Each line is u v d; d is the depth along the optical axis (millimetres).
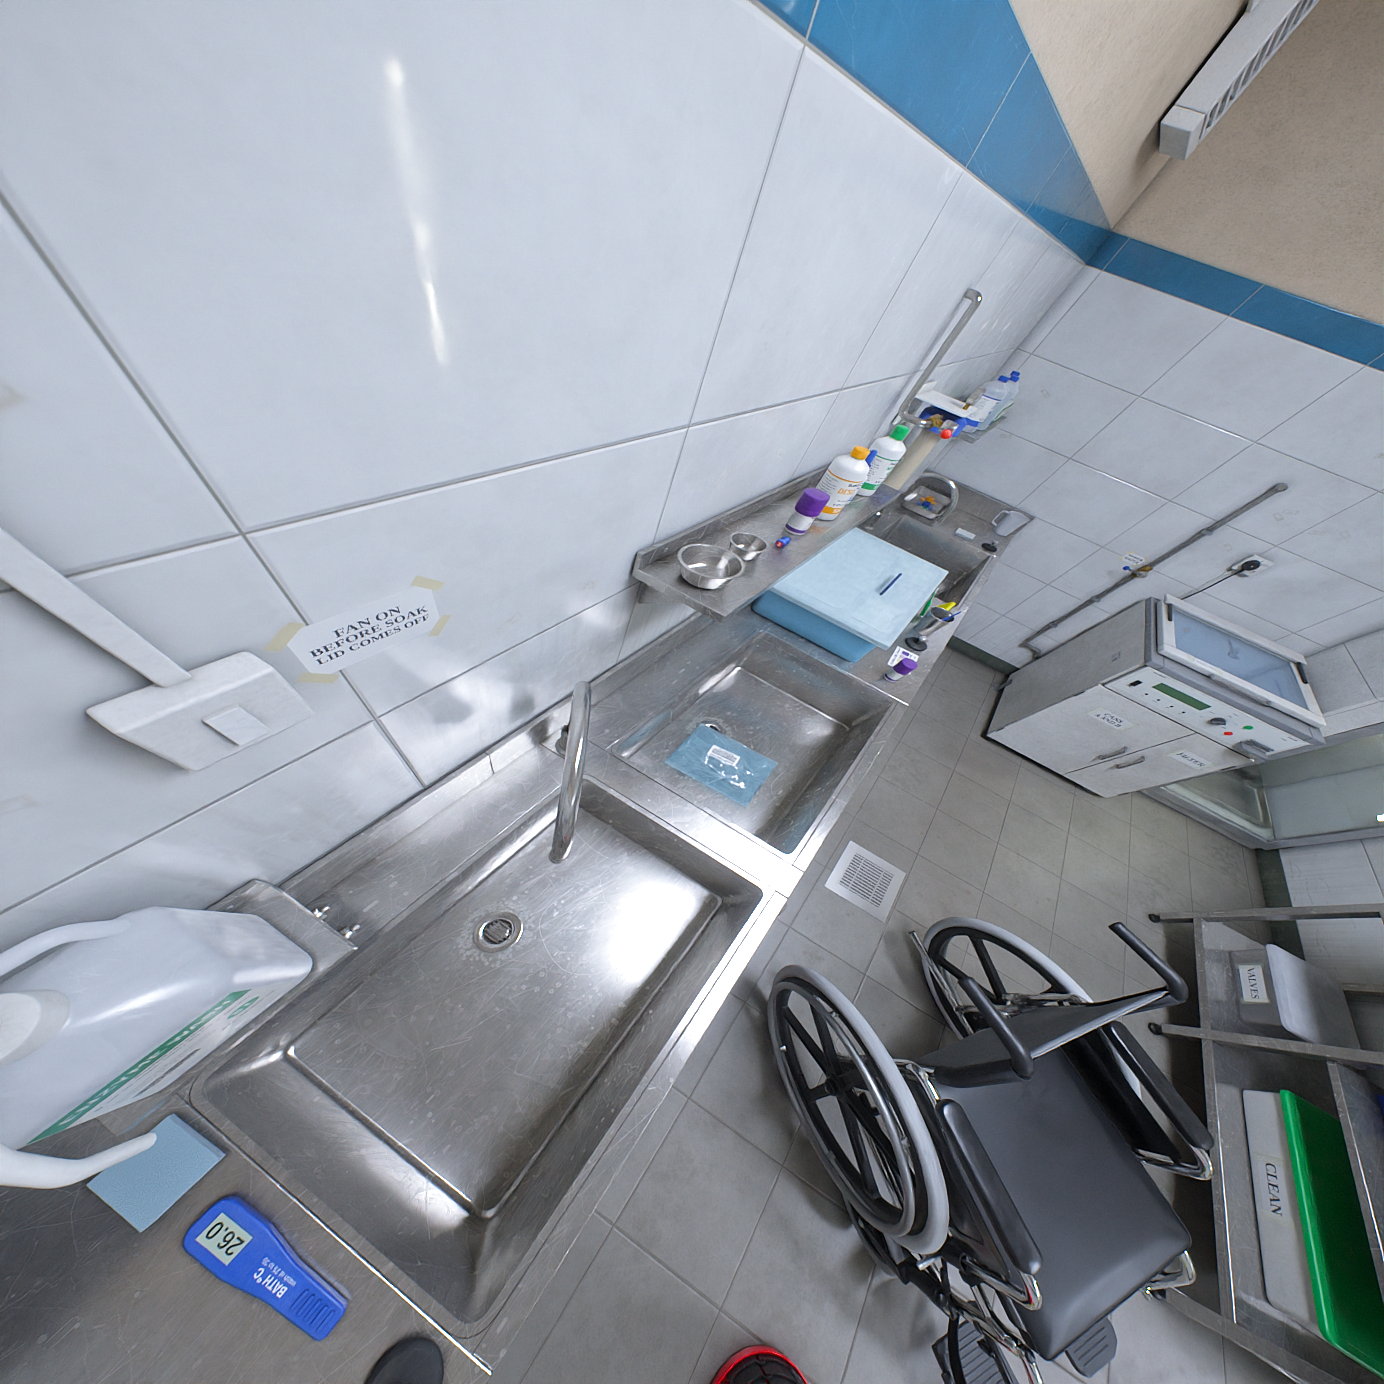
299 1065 736
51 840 334
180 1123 541
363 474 307
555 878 1003
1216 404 1745
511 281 288
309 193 201
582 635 770
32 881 347
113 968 363
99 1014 343
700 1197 1170
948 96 461
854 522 1000
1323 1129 1340
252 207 193
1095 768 2283
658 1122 1241
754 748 1355
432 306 266
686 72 275
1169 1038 1713
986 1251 847
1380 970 1782
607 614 783
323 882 691
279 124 183
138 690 297
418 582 411
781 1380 970
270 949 486
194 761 335
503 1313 515
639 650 1065
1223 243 1503
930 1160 890
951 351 1180
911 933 1582
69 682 270
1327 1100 1518
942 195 591
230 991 404
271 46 169
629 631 929
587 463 465
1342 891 2054
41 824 320
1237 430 1765
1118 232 1587
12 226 158
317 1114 662
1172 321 1660
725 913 978
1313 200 1379
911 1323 1119
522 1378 947
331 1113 684
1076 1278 866
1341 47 1216
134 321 192
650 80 264
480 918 923
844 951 1638
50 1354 441
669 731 1322
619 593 756
